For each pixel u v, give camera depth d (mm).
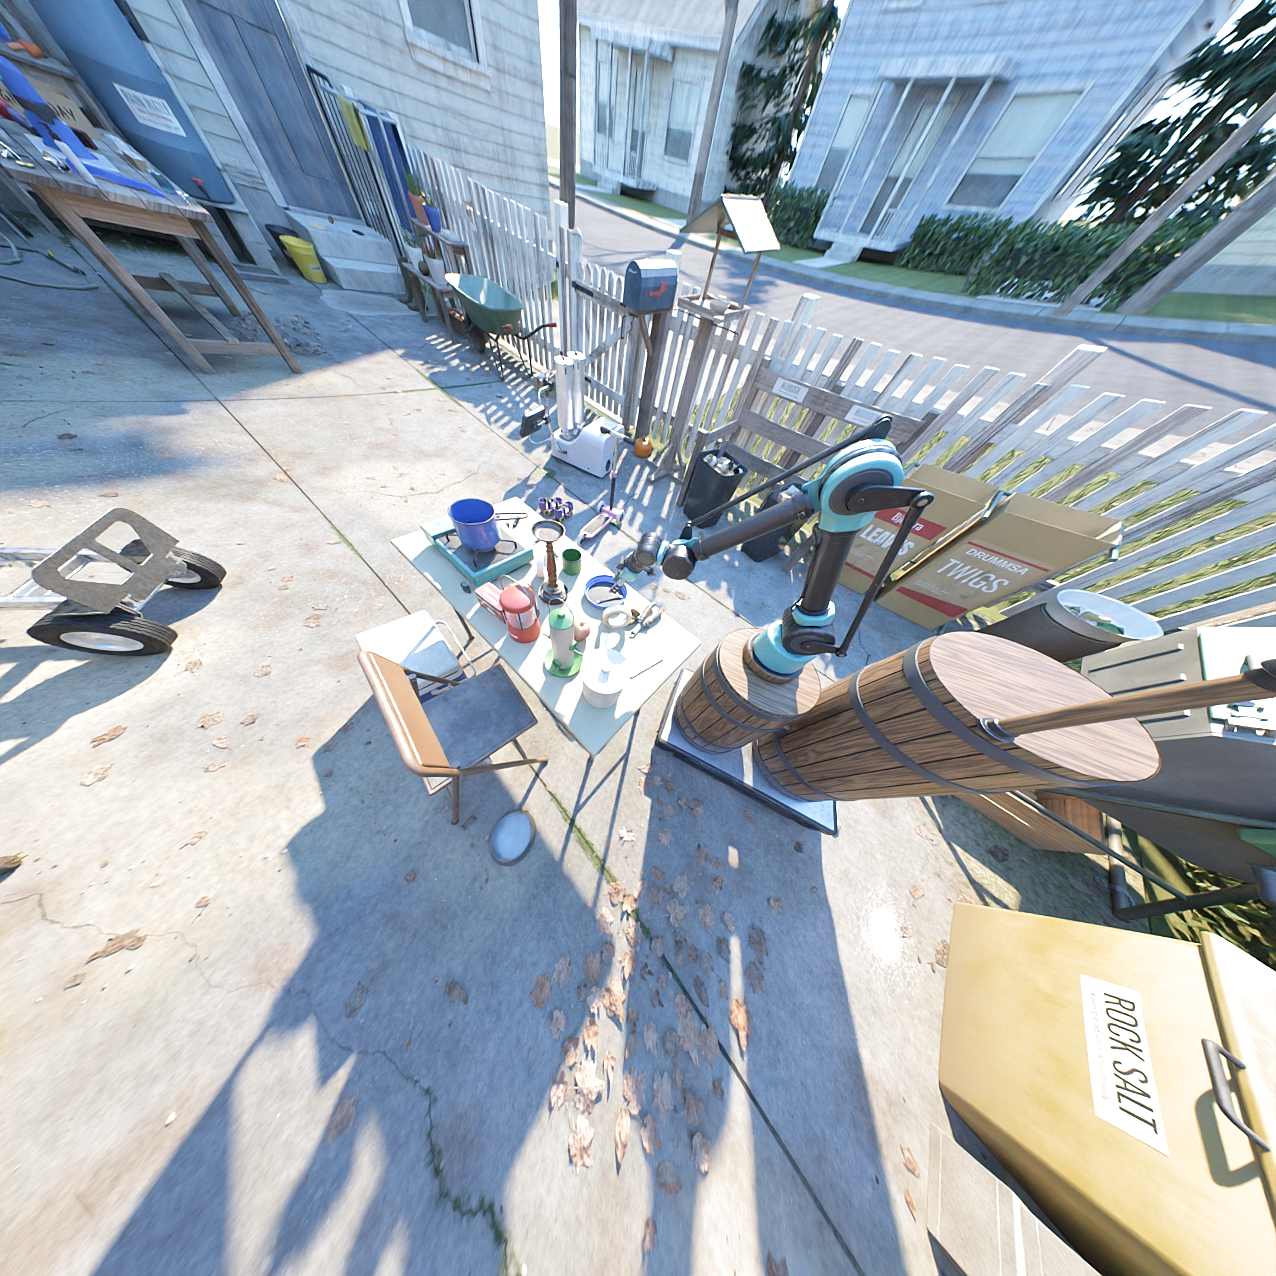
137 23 3811
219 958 1103
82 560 1546
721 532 768
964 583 2085
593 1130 999
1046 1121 976
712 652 1180
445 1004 1077
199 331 3349
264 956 1107
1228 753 1088
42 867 1199
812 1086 1100
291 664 1626
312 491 2368
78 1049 1023
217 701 1502
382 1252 906
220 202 4093
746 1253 959
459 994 1087
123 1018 1047
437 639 1431
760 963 1205
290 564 1975
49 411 2417
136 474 2217
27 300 3096
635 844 1349
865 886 1396
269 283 4282
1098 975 1053
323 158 4706
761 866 1373
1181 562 1950
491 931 1165
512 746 1508
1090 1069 973
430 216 3909
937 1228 1012
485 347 4268
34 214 3723
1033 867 1547
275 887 1188
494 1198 943
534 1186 955
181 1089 993
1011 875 1514
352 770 1391
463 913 1182
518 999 1095
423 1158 959
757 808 1496
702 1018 1127
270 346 3095
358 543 2144
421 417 3204
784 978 1207
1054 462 1988
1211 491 1810
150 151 3823
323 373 3348
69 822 1259
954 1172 1035
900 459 571
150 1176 939
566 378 2636
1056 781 719
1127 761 714
